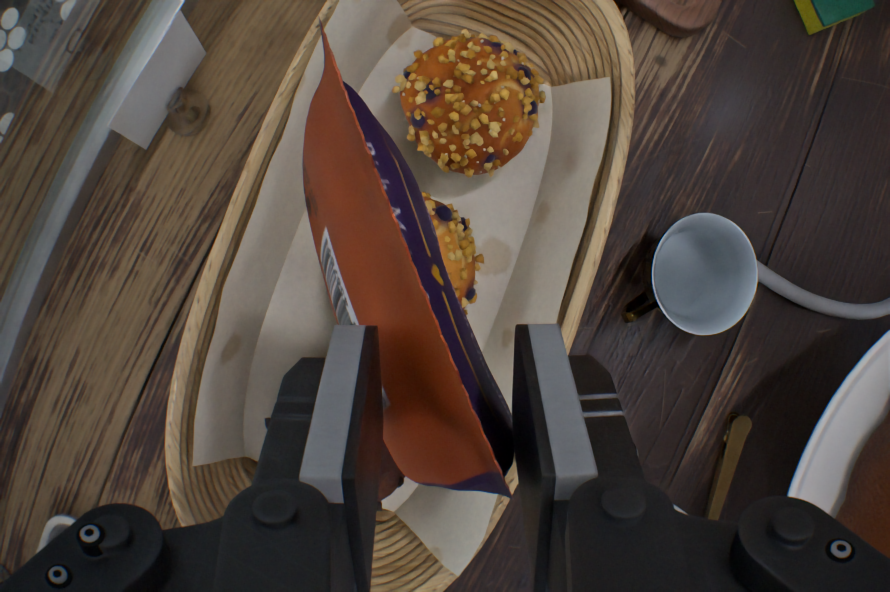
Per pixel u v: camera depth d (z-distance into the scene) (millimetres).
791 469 484
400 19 421
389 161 128
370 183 115
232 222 352
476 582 435
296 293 411
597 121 406
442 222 367
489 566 437
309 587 65
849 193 512
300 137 378
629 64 399
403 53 436
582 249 395
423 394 114
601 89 406
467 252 367
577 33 429
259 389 402
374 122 132
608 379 109
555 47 449
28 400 388
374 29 405
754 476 478
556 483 84
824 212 506
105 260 408
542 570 90
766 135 502
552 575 86
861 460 360
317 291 413
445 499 385
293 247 413
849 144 516
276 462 89
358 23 383
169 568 69
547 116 450
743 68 503
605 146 409
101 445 397
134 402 405
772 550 71
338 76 111
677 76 492
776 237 498
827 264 503
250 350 396
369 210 118
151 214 416
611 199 390
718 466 464
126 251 411
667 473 466
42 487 384
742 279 435
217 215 425
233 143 430
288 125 359
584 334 463
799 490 363
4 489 377
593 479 82
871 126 522
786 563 69
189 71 388
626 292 471
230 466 393
